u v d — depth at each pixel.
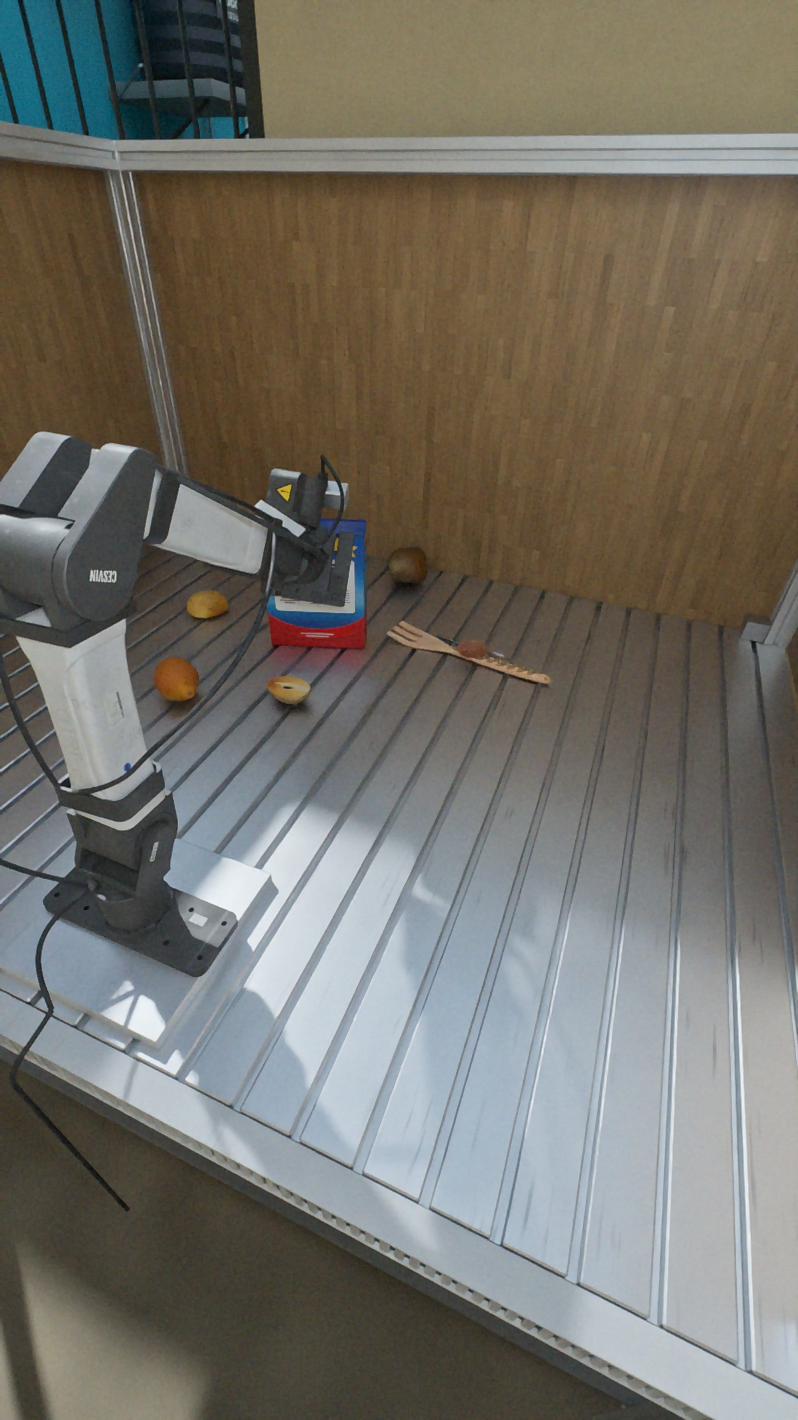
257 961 0.625
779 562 1.070
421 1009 0.591
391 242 1.015
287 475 0.667
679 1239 0.451
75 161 0.997
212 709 0.943
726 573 1.113
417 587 1.261
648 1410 0.714
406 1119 0.507
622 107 0.877
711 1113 0.517
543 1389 0.940
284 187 1.028
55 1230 1.072
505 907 0.669
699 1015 0.582
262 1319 0.992
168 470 0.453
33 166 0.976
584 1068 0.542
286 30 0.967
